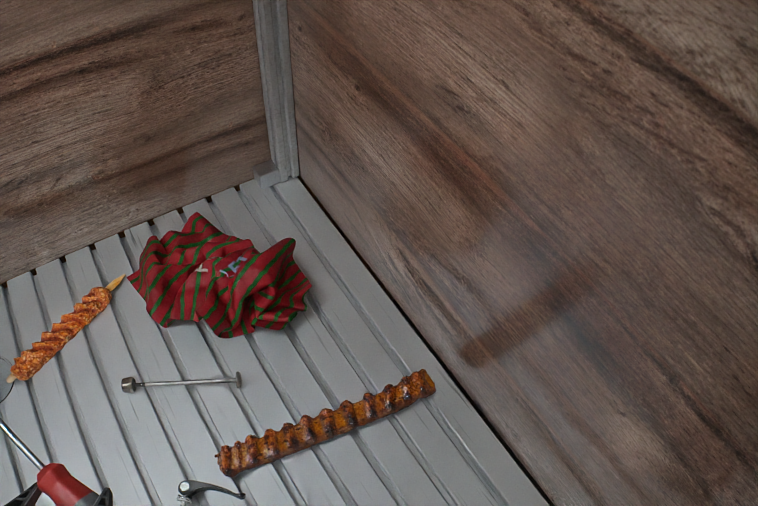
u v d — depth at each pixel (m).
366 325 0.696
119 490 0.555
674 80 0.256
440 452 0.605
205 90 0.675
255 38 0.658
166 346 0.663
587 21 0.286
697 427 0.340
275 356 0.664
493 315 0.518
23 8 0.477
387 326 0.697
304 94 0.685
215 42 0.632
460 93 0.415
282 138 0.765
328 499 0.568
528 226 0.415
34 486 0.383
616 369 0.393
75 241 0.728
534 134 0.365
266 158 0.818
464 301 0.557
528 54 0.336
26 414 0.595
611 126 0.306
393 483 0.583
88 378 0.629
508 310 0.491
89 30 0.535
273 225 0.782
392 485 0.592
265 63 0.668
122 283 0.712
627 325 0.364
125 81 0.604
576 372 0.439
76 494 0.374
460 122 0.432
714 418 0.324
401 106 0.498
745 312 0.275
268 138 0.791
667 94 0.264
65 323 0.651
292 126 0.759
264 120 0.763
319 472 0.585
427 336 0.679
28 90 0.542
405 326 0.698
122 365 0.643
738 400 0.301
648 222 0.312
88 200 0.693
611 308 0.372
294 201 0.810
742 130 0.236
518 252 0.441
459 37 0.386
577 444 0.482
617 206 0.328
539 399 0.509
